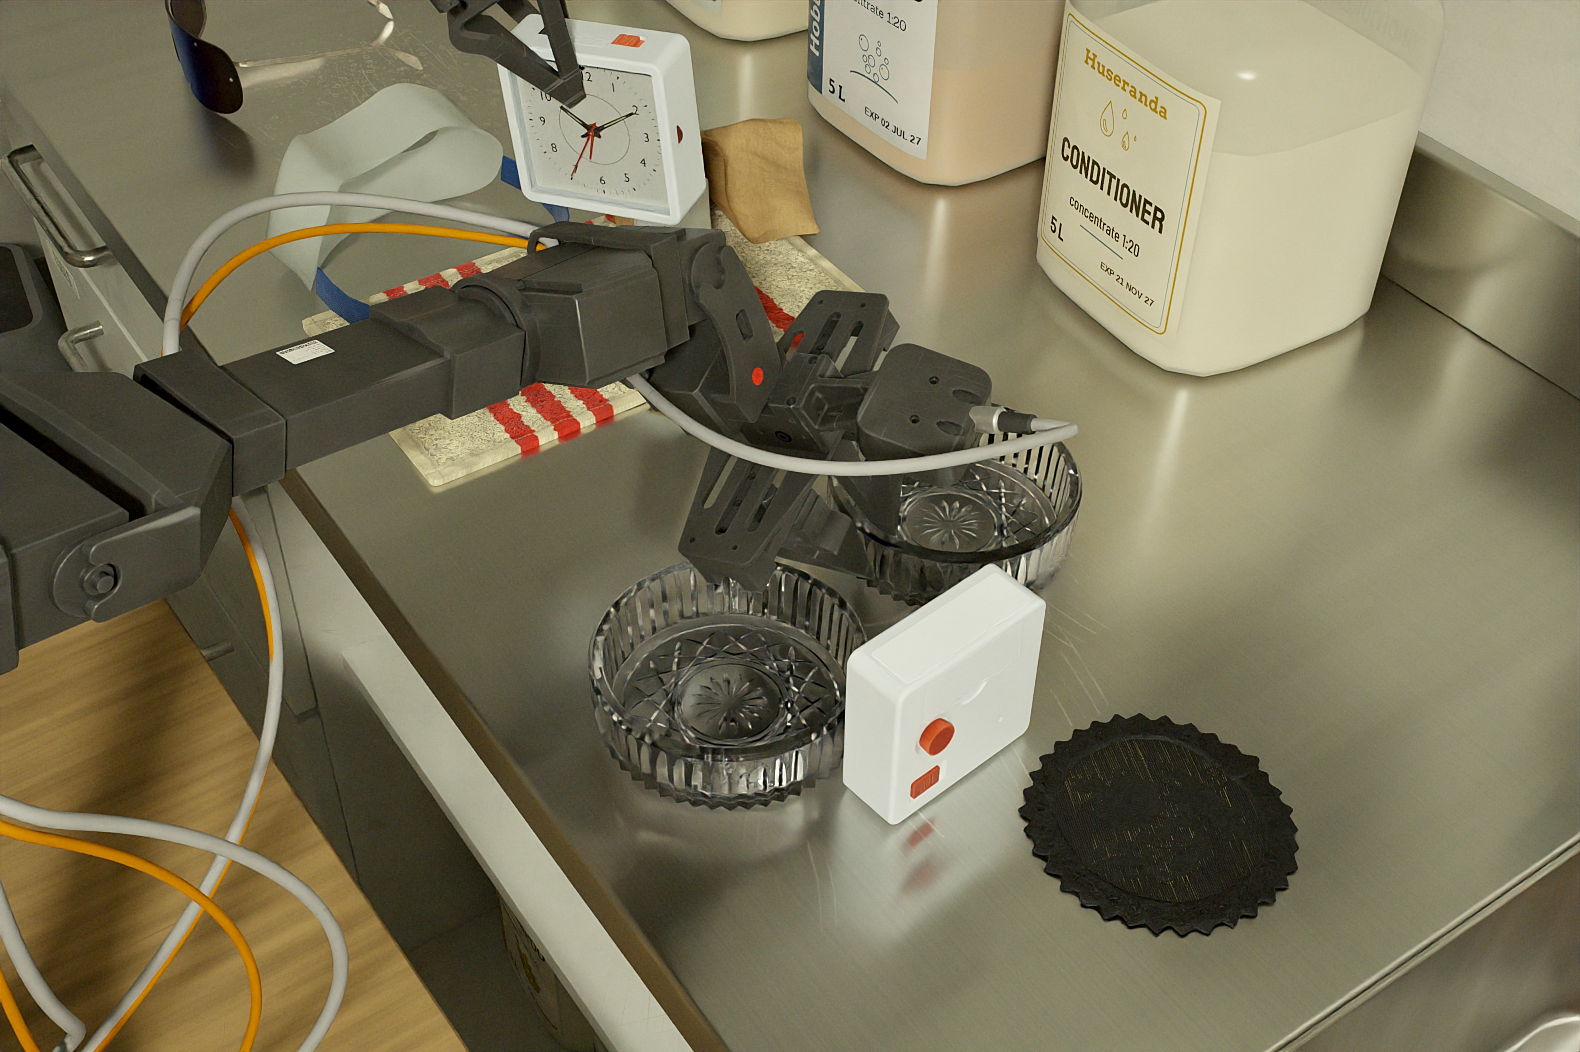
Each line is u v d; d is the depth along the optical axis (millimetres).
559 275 679
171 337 609
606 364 674
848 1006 735
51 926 918
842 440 889
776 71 1295
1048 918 768
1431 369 1051
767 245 1126
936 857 790
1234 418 1016
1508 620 902
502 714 847
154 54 1298
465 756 1325
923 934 761
